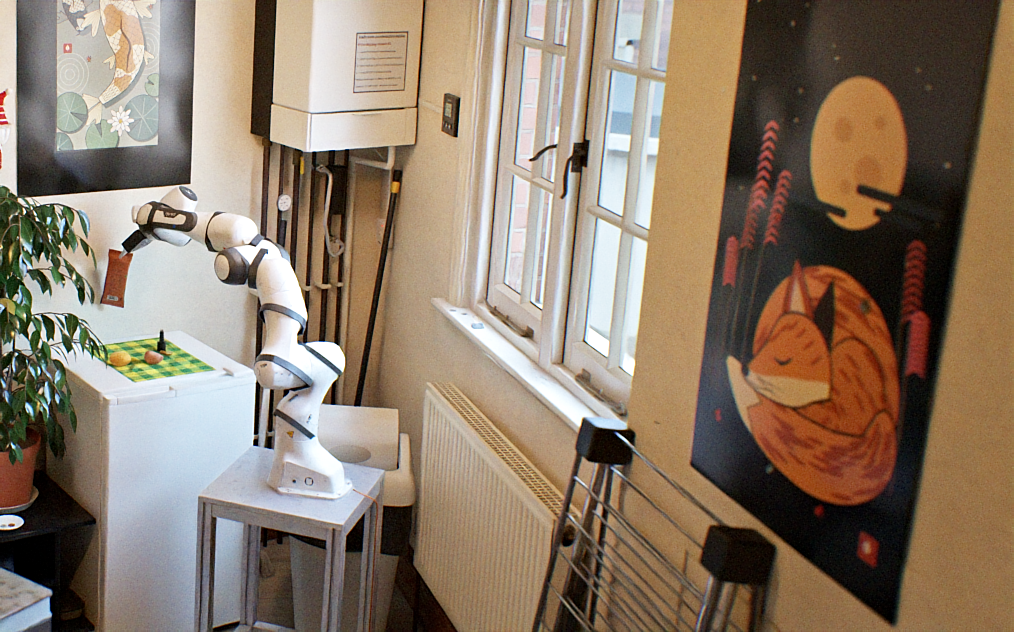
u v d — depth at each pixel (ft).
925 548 6.567
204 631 12.345
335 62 13.955
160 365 13.857
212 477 13.698
